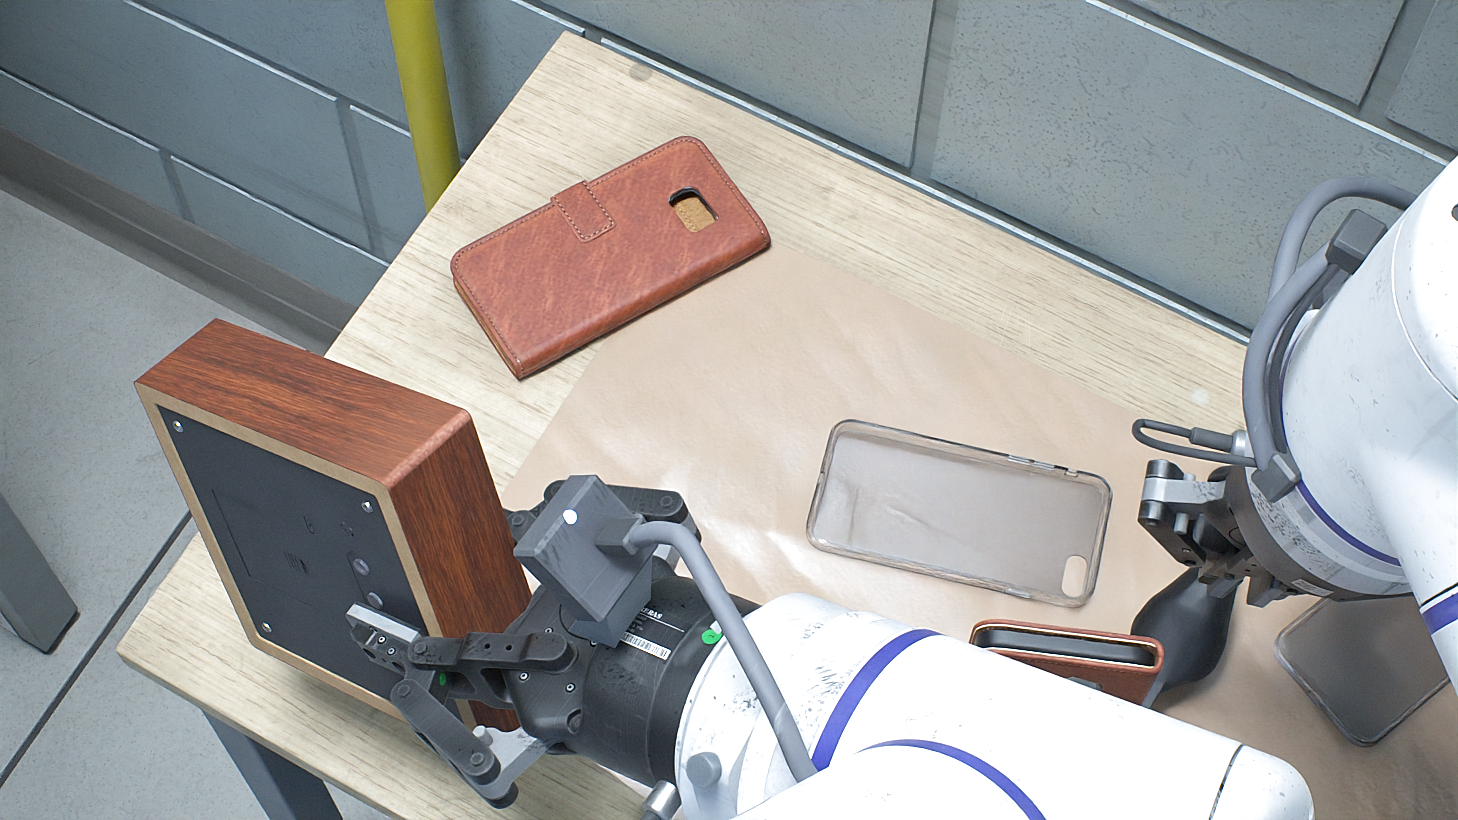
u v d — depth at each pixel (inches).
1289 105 37.68
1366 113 36.94
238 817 63.87
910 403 42.82
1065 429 42.61
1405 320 22.96
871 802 23.58
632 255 43.49
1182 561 34.46
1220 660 40.48
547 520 28.21
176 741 64.90
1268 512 28.92
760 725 27.73
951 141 43.93
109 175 68.76
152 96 61.99
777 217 44.74
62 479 68.75
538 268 43.35
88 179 69.65
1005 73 41.16
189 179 65.65
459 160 52.04
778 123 46.64
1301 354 26.84
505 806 30.77
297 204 63.04
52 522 68.07
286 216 64.20
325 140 58.58
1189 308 44.62
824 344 43.38
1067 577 41.20
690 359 43.18
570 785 39.26
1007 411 42.77
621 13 46.15
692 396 42.81
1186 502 32.54
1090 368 43.27
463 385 42.88
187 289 71.97
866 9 41.71
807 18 42.93
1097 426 42.66
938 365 43.21
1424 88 35.53
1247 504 30.70
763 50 44.63
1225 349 43.52
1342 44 35.69
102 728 65.03
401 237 61.25
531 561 28.03
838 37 42.93
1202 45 37.74
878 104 44.14
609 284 43.19
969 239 44.58
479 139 54.08
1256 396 26.70
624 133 45.62
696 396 42.81
